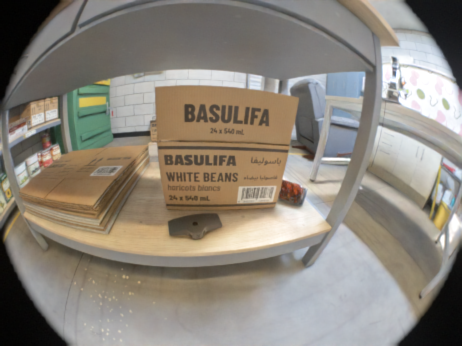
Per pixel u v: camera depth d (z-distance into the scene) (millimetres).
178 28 194
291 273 471
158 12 124
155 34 201
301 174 1361
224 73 2238
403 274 254
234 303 362
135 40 203
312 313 296
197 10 139
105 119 1765
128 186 462
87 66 233
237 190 431
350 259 483
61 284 160
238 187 427
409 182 934
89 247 259
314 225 406
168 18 150
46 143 773
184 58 403
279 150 396
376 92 217
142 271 414
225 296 386
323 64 304
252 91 311
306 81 1441
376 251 477
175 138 342
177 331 239
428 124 218
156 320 255
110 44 176
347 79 1892
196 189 411
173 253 295
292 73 489
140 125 2316
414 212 684
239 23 185
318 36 171
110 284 309
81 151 561
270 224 412
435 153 491
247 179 420
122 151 585
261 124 354
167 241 322
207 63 478
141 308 277
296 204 509
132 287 338
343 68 275
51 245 275
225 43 287
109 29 117
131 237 306
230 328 275
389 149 1264
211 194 425
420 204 734
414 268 227
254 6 131
